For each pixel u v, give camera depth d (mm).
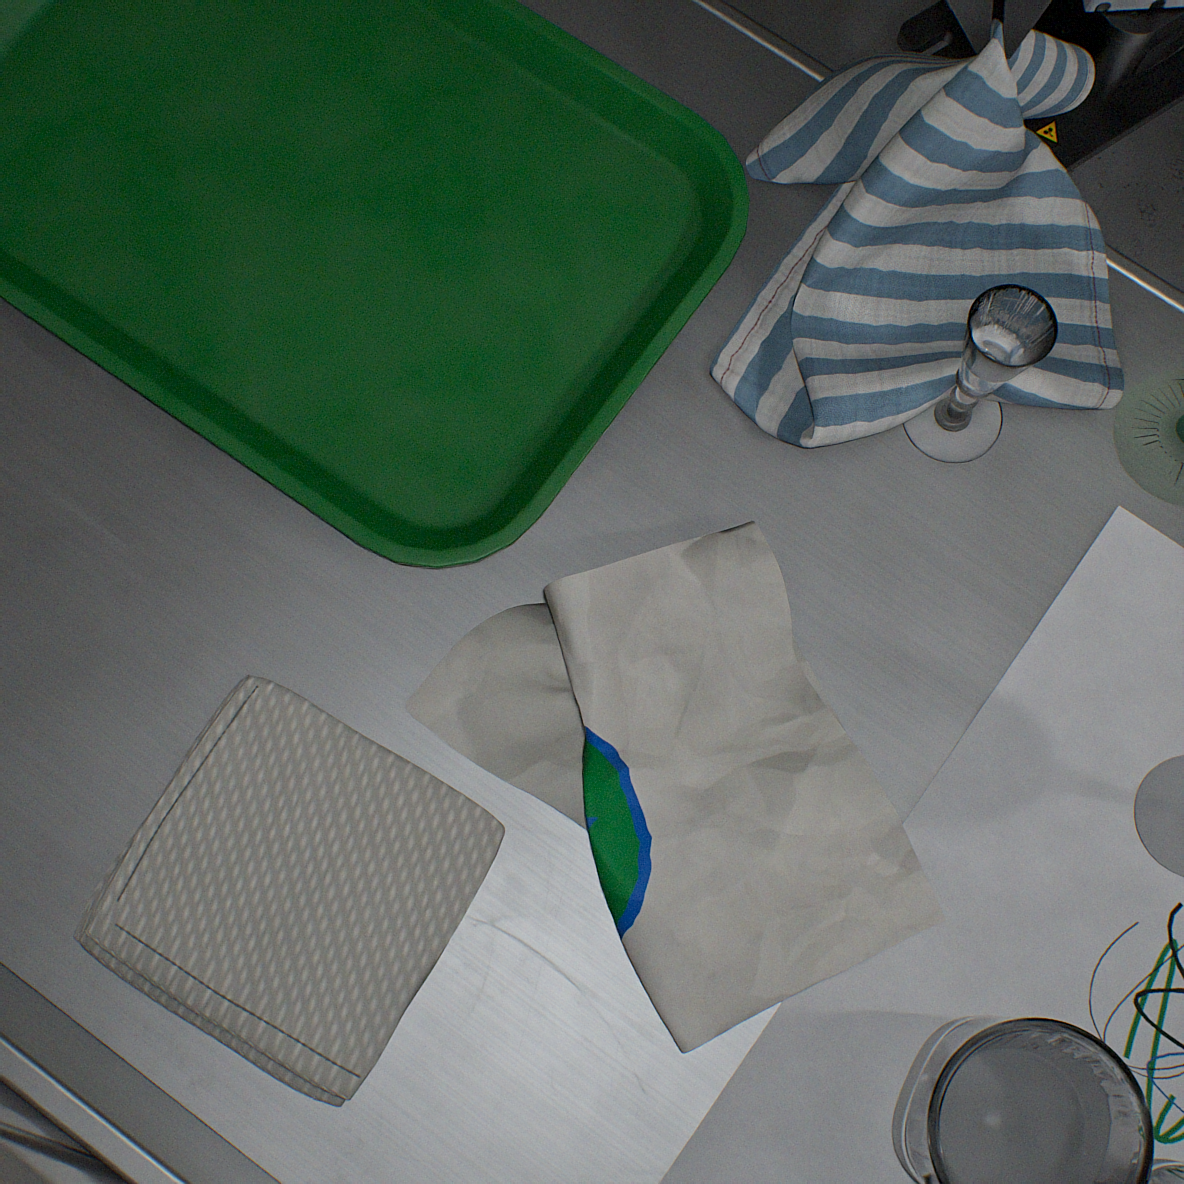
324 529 744
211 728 711
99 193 780
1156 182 892
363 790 706
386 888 696
